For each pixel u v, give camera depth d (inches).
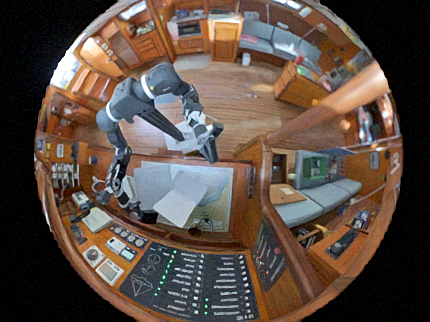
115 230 11.42
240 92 59.88
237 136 57.27
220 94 59.64
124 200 11.64
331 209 21.20
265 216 11.90
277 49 43.15
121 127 58.13
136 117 58.64
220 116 58.27
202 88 60.10
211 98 59.36
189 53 62.95
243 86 60.37
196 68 61.89
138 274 5.08
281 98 53.14
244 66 62.41
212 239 21.00
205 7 22.43
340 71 22.56
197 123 15.60
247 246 16.25
